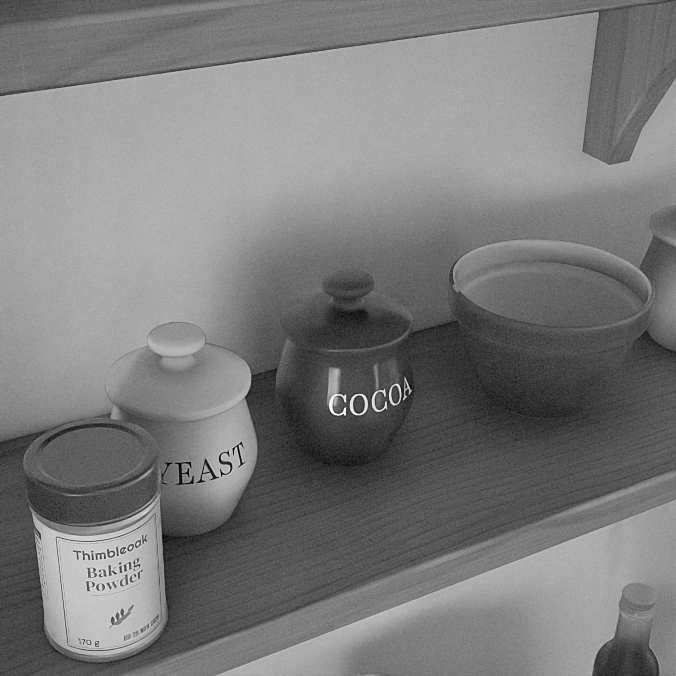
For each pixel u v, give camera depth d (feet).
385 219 2.690
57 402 2.469
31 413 2.450
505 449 2.443
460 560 2.171
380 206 2.667
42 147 2.222
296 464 2.383
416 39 2.528
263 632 1.997
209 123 2.372
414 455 2.418
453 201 2.765
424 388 2.639
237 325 2.611
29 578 2.076
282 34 1.473
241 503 2.270
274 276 2.605
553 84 2.765
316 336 2.233
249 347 2.653
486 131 2.726
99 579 1.832
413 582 2.132
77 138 2.249
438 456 2.417
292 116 2.458
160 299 2.487
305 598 2.047
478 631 3.498
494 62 2.655
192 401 2.030
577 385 2.438
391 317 2.282
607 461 2.414
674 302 2.702
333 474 2.356
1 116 2.160
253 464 2.163
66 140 2.240
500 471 2.377
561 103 2.802
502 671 3.641
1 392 2.395
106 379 2.101
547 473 2.374
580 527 2.307
